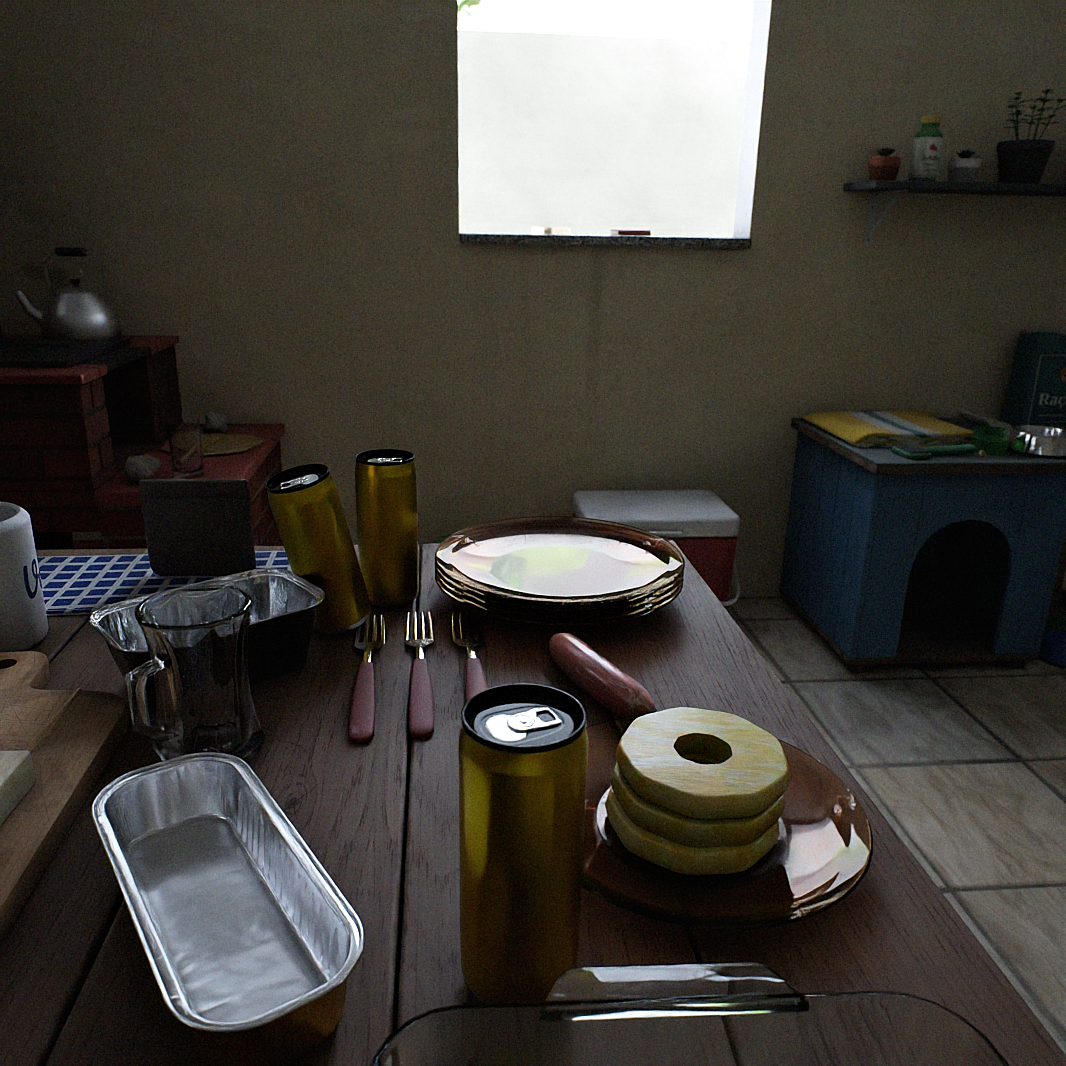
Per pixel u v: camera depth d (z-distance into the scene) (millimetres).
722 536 2367
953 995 396
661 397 2573
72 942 417
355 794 529
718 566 2395
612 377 2542
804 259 2484
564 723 362
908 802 1798
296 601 698
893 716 2120
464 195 4965
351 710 607
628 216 5081
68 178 2252
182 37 2175
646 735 506
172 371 2384
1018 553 2242
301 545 691
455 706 629
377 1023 377
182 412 2464
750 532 2735
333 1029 369
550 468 2611
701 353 2543
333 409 2499
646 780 467
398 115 2274
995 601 2500
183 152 2257
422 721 597
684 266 2460
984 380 2646
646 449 2619
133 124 2226
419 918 434
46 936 420
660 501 2493
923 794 1824
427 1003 387
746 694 653
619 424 2588
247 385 2456
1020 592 2279
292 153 2280
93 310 2209
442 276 2411
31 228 2281
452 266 2405
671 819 457
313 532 687
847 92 2354
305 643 671
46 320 2194
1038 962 1403
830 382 2605
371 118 2271
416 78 2251
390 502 754
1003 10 2325
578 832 363
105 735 554
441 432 2548
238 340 2416
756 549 2755
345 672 675
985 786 1855
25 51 2155
